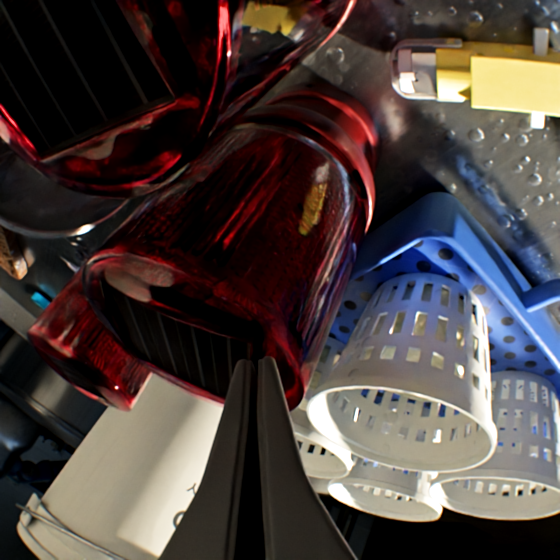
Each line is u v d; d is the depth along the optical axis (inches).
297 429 8.69
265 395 2.76
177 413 15.68
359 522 164.27
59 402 33.17
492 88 4.34
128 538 12.00
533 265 6.92
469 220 6.39
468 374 6.13
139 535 12.19
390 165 6.81
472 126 5.63
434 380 5.85
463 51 4.29
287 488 2.14
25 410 37.77
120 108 2.11
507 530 126.35
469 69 4.32
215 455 2.41
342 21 3.76
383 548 151.57
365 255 7.25
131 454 14.30
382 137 6.47
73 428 32.87
